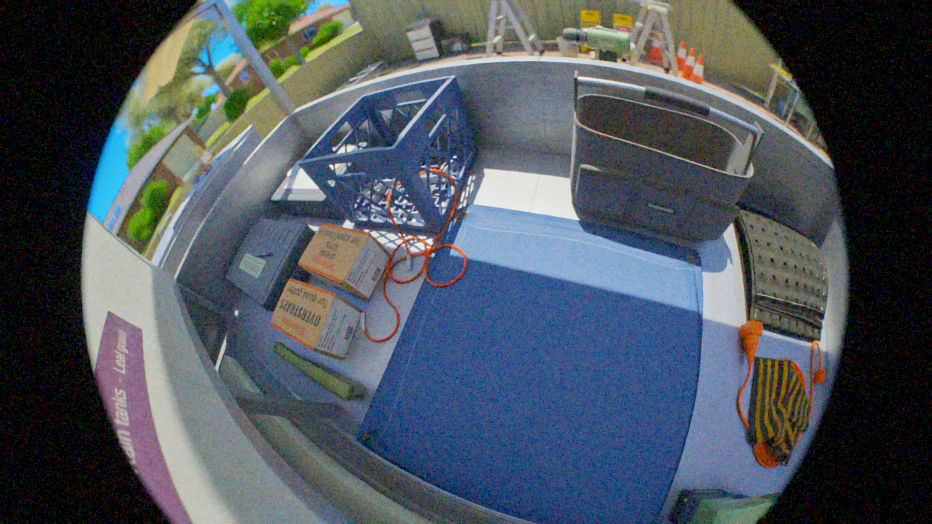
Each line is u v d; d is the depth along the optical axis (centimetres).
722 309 38.7
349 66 315.1
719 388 32.3
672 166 34.7
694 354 36.6
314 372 49.0
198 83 1396.6
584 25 197.7
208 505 6.4
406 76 59.7
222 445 14.0
